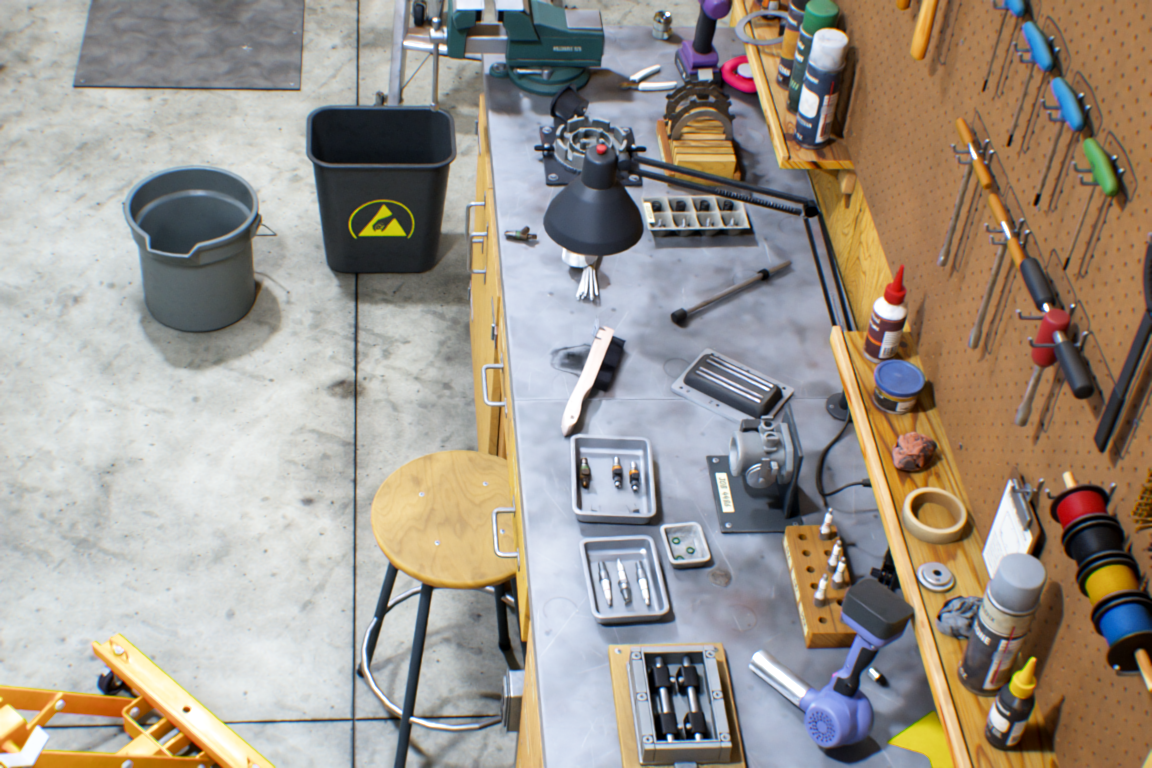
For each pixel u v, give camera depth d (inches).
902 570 94.02
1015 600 83.33
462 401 165.94
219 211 172.96
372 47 209.83
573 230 101.78
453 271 180.02
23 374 164.40
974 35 96.54
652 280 125.40
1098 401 80.26
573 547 106.12
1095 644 80.73
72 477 155.24
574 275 125.19
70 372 165.05
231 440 159.99
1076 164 82.63
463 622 146.35
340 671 141.74
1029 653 88.88
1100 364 80.05
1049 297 83.16
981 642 86.15
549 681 98.59
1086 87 81.43
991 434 94.19
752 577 105.37
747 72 143.99
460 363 169.83
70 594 145.57
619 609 102.60
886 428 102.33
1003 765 85.35
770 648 101.46
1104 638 79.82
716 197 131.35
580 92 142.47
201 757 130.85
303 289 176.26
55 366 165.50
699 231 129.57
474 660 143.52
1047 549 86.43
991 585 84.52
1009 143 88.97
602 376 116.38
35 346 167.33
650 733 93.61
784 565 106.26
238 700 138.95
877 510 110.21
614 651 99.54
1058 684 85.12
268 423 161.94
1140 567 75.94
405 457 159.98
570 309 122.41
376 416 163.63
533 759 101.96
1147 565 75.25
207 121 196.30
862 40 118.61
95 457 157.22
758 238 129.89
